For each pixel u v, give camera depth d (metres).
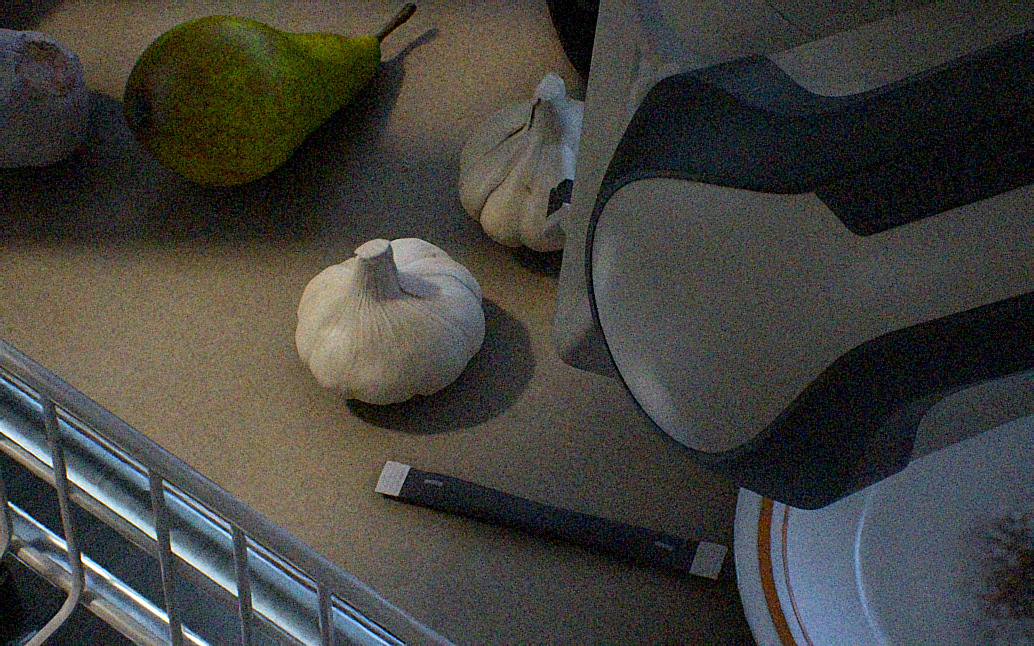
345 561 0.865
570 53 0.992
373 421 0.898
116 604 0.858
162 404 0.904
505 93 0.985
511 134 0.919
